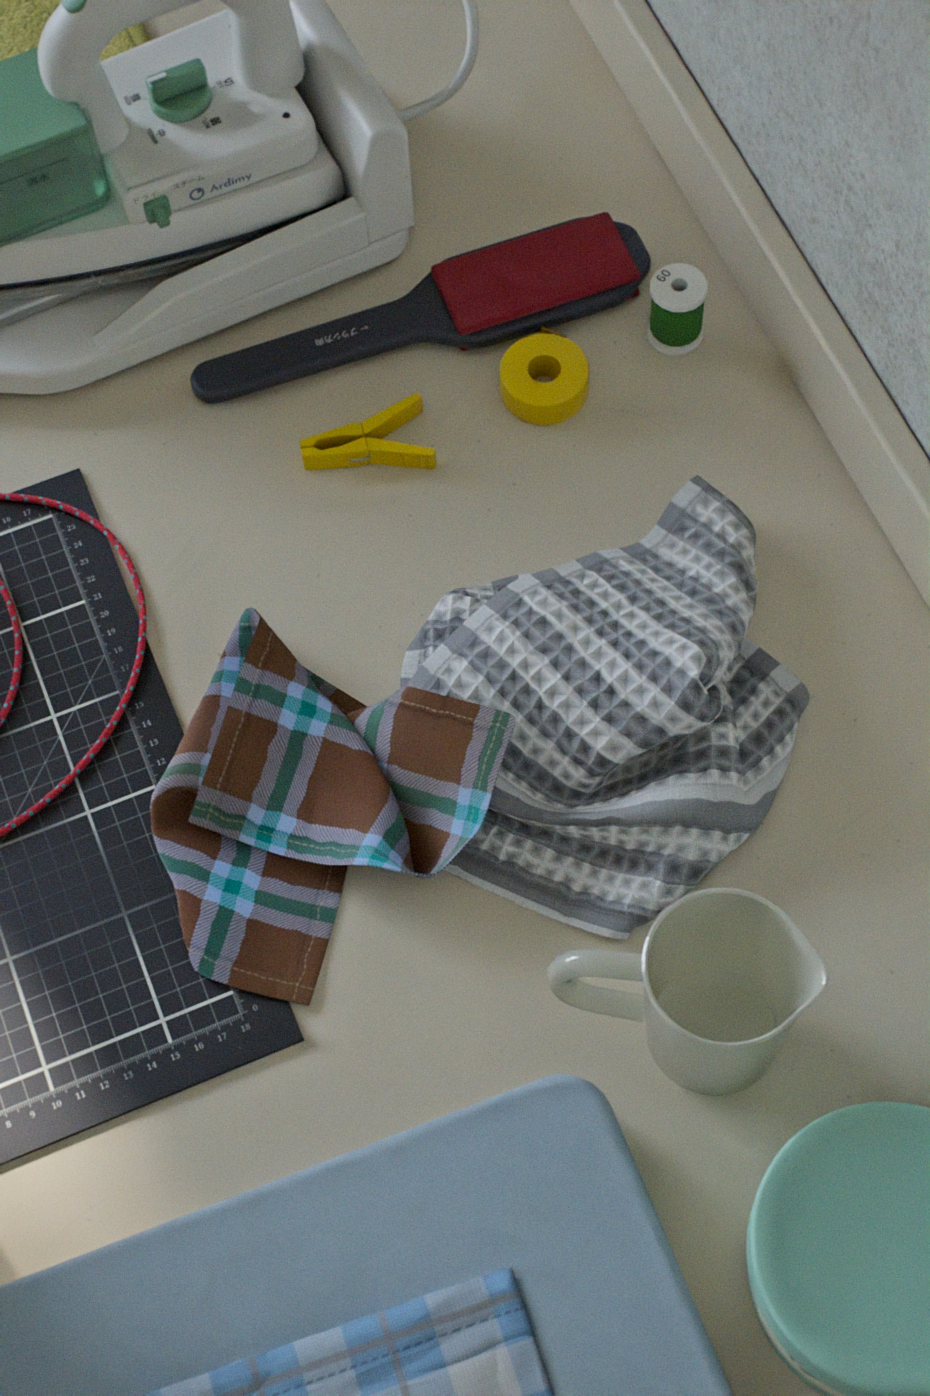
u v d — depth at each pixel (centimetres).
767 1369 75.5
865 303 89.2
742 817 84.1
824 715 88.1
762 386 96.4
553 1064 81.3
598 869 84.7
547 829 85.6
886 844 85.1
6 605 92.3
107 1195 79.6
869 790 86.3
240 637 90.1
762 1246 72.7
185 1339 74.4
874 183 84.1
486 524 93.4
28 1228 79.2
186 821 86.1
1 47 108.4
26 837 86.8
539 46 107.3
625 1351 73.5
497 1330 73.7
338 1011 82.8
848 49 82.0
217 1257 75.7
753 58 91.6
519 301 97.2
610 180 102.7
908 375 87.5
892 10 77.2
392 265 100.8
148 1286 75.4
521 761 86.1
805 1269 72.3
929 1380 70.3
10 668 90.7
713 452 94.7
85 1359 74.2
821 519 92.8
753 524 92.8
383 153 93.7
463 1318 73.9
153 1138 80.6
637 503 93.6
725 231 98.0
